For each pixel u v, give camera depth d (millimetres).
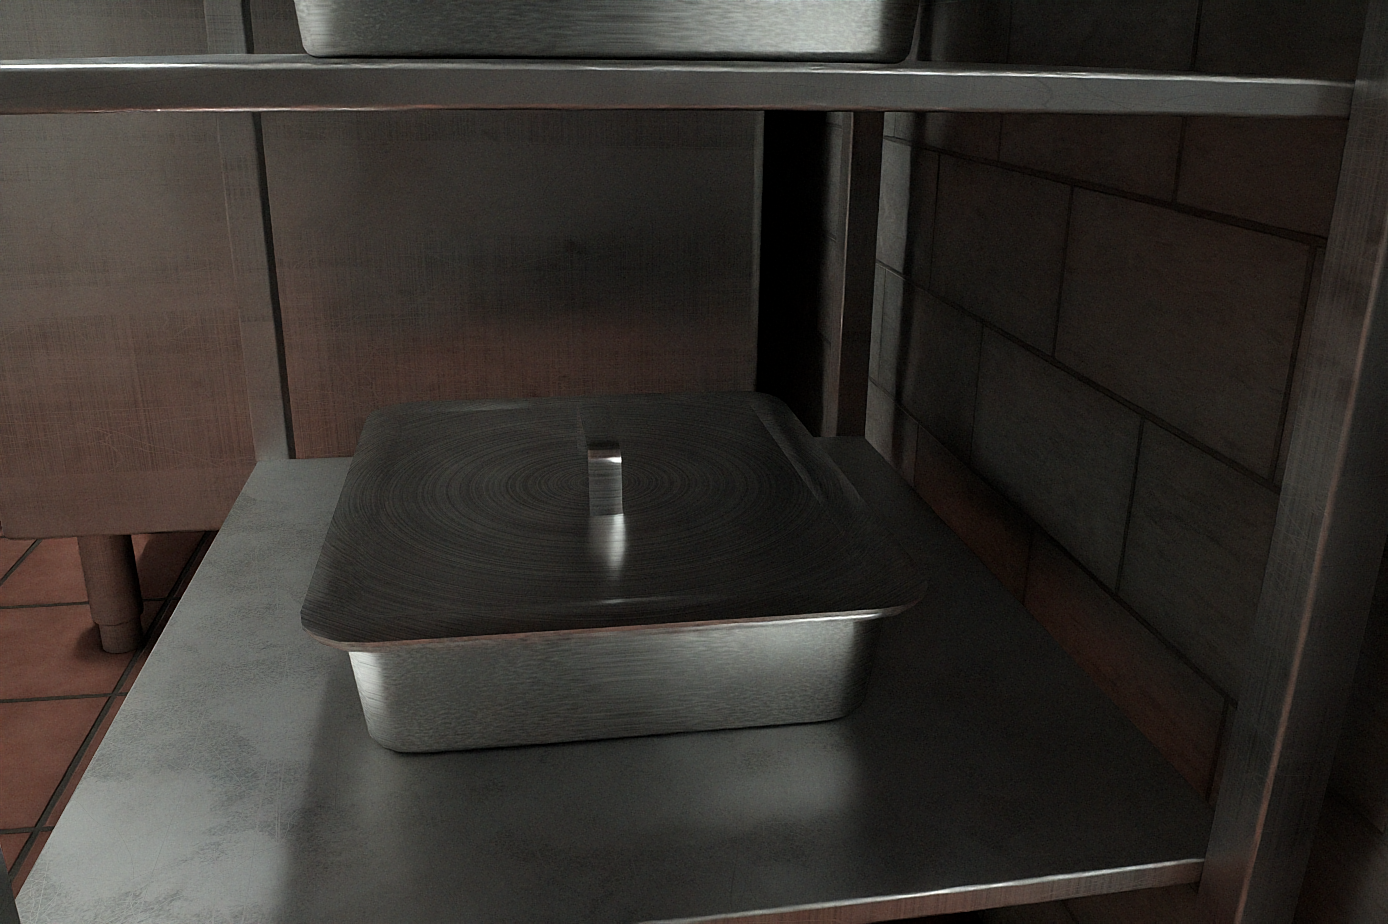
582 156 996
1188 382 519
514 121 976
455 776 473
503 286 1022
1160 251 536
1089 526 617
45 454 1003
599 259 1028
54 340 972
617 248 1028
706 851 430
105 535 1038
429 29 390
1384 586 403
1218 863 417
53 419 994
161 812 445
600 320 1047
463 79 293
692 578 499
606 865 422
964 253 769
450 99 294
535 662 474
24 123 912
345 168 966
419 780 469
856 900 407
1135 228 557
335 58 395
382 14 385
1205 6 491
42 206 935
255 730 501
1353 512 355
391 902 401
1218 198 490
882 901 408
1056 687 545
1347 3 406
